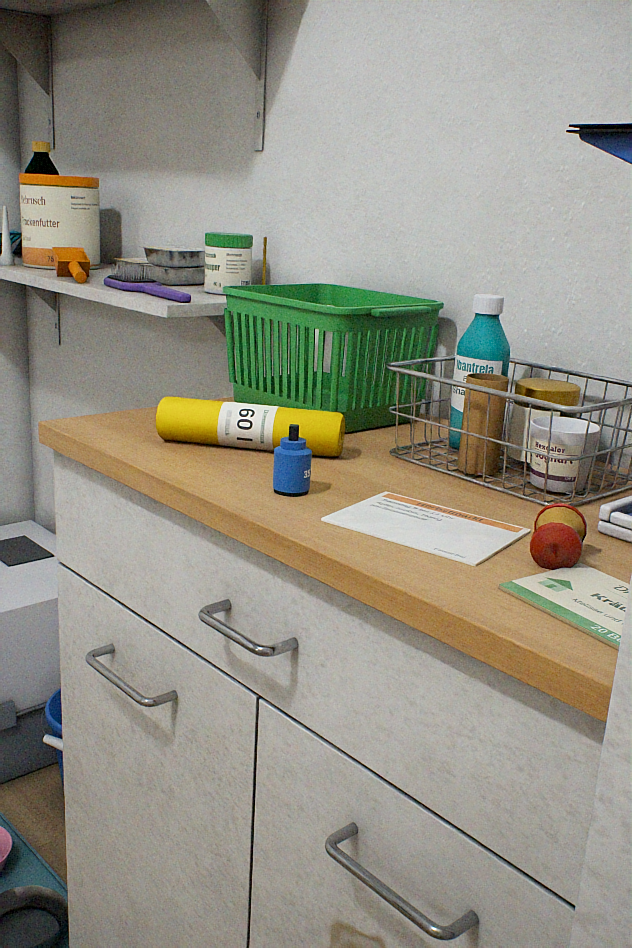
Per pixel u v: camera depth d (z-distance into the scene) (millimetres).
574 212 1012
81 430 1045
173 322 1627
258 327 1129
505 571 712
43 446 2098
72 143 1786
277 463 854
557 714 605
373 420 1112
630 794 378
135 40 1575
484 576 700
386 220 1218
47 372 2023
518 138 1050
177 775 997
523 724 627
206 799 960
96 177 1585
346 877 803
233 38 1304
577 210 1009
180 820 1009
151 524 953
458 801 685
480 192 1100
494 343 984
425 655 687
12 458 2119
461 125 1105
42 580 1813
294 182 1338
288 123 1327
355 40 1207
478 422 930
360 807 773
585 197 1000
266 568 817
